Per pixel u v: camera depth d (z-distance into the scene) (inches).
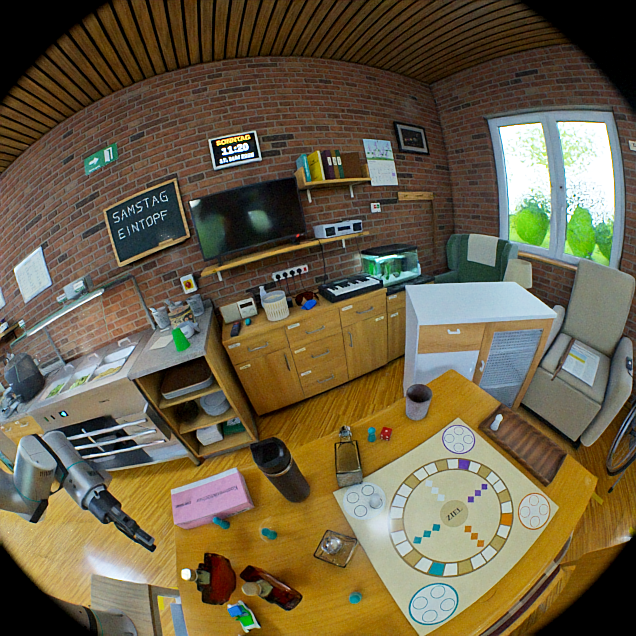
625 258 18.82
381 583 9.11
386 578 9.25
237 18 16.18
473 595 5.05
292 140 51.07
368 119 54.07
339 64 41.80
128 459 43.67
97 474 10.74
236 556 12.49
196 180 46.98
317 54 37.18
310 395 66.43
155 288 53.59
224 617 6.26
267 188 49.14
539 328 27.90
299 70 40.18
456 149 62.73
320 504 17.42
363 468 20.34
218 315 63.82
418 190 70.94
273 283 66.29
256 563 11.94
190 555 11.87
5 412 19.12
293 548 13.38
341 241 68.72
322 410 64.73
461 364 35.88
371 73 45.61
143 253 46.55
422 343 35.97
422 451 19.89
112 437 49.17
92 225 38.92
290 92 43.47
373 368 71.84
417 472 17.89
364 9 16.04
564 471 10.14
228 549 13.12
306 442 55.11
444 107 54.45
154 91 29.27
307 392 65.53
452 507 13.33
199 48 23.58
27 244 28.11
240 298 57.84
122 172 37.18
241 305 57.60
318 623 6.34
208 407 47.43
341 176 53.79
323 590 9.32
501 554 7.16
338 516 15.95
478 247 68.59
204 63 30.06
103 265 44.61
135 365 36.86
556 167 31.79
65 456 8.92
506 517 9.96
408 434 22.81
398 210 71.44
